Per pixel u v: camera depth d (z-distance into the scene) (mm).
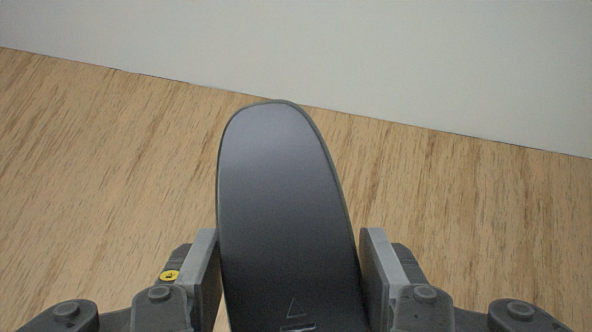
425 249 338
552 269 326
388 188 363
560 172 362
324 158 124
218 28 349
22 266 348
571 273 324
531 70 303
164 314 96
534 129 353
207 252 126
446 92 343
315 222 124
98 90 428
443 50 308
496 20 277
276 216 124
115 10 364
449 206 353
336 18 309
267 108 125
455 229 344
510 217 346
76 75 438
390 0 284
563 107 325
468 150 376
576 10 258
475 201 354
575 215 345
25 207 372
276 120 125
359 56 335
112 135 402
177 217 361
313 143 125
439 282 326
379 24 303
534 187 357
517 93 325
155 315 96
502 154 373
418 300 100
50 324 93
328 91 380
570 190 355
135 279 338
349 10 300
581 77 297
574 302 315
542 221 344
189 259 122
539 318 94
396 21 297
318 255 125
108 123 409
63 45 428
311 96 393
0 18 418
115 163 388
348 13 302
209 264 122
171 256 132
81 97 425
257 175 125
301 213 124
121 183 378
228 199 125
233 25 342
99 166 388
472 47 299
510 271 327
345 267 125
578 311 312
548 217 345
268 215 124
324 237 124
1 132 410
